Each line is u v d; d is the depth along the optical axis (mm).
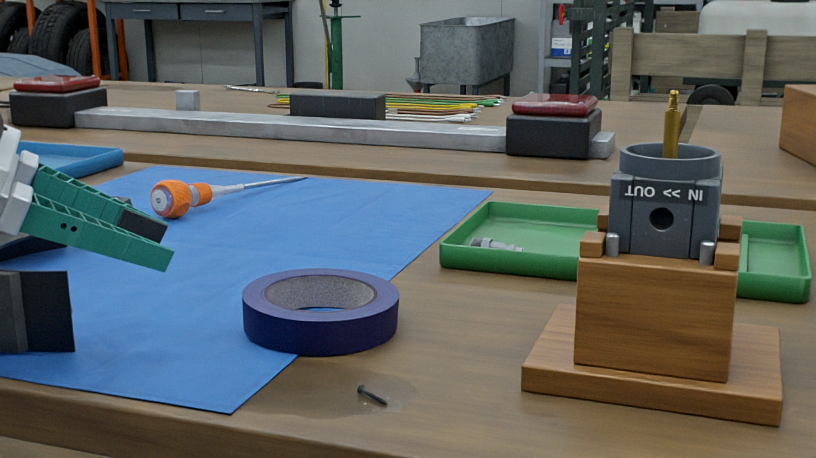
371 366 637
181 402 583
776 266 832
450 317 725
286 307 667
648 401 571
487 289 787
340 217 1009
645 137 1472
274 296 714
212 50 7663
